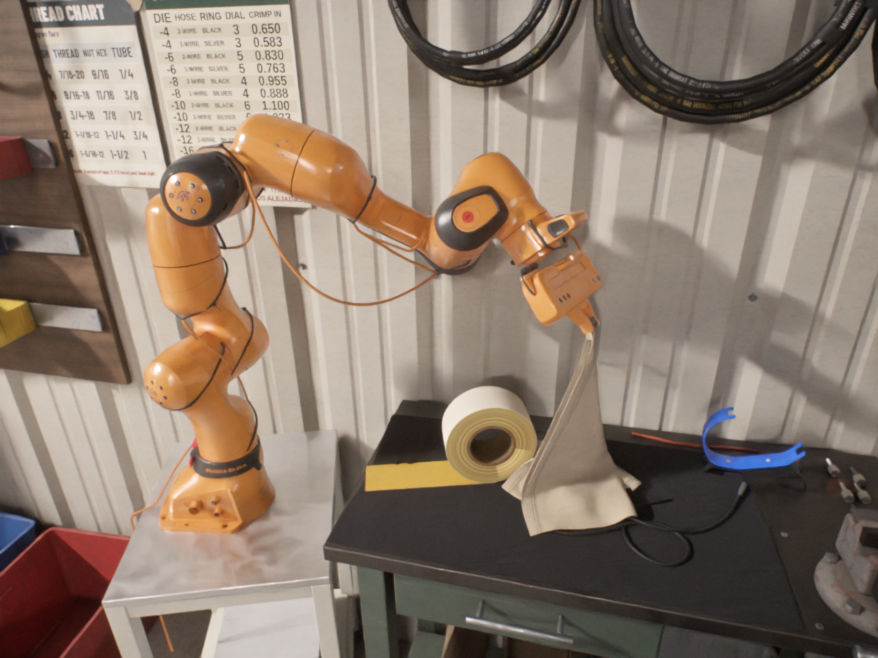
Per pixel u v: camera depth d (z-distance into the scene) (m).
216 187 0.838
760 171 0.990
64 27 1.178
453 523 0.988
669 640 1.360
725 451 1.148
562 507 0.995
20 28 1.183
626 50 0.841
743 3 0.901
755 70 0.931
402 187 1.152
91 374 1.552
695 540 0.944
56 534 1.797
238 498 1.131
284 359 1.402
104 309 1.445
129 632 1.034
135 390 1.568
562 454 1.021
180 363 0.973
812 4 0.896
